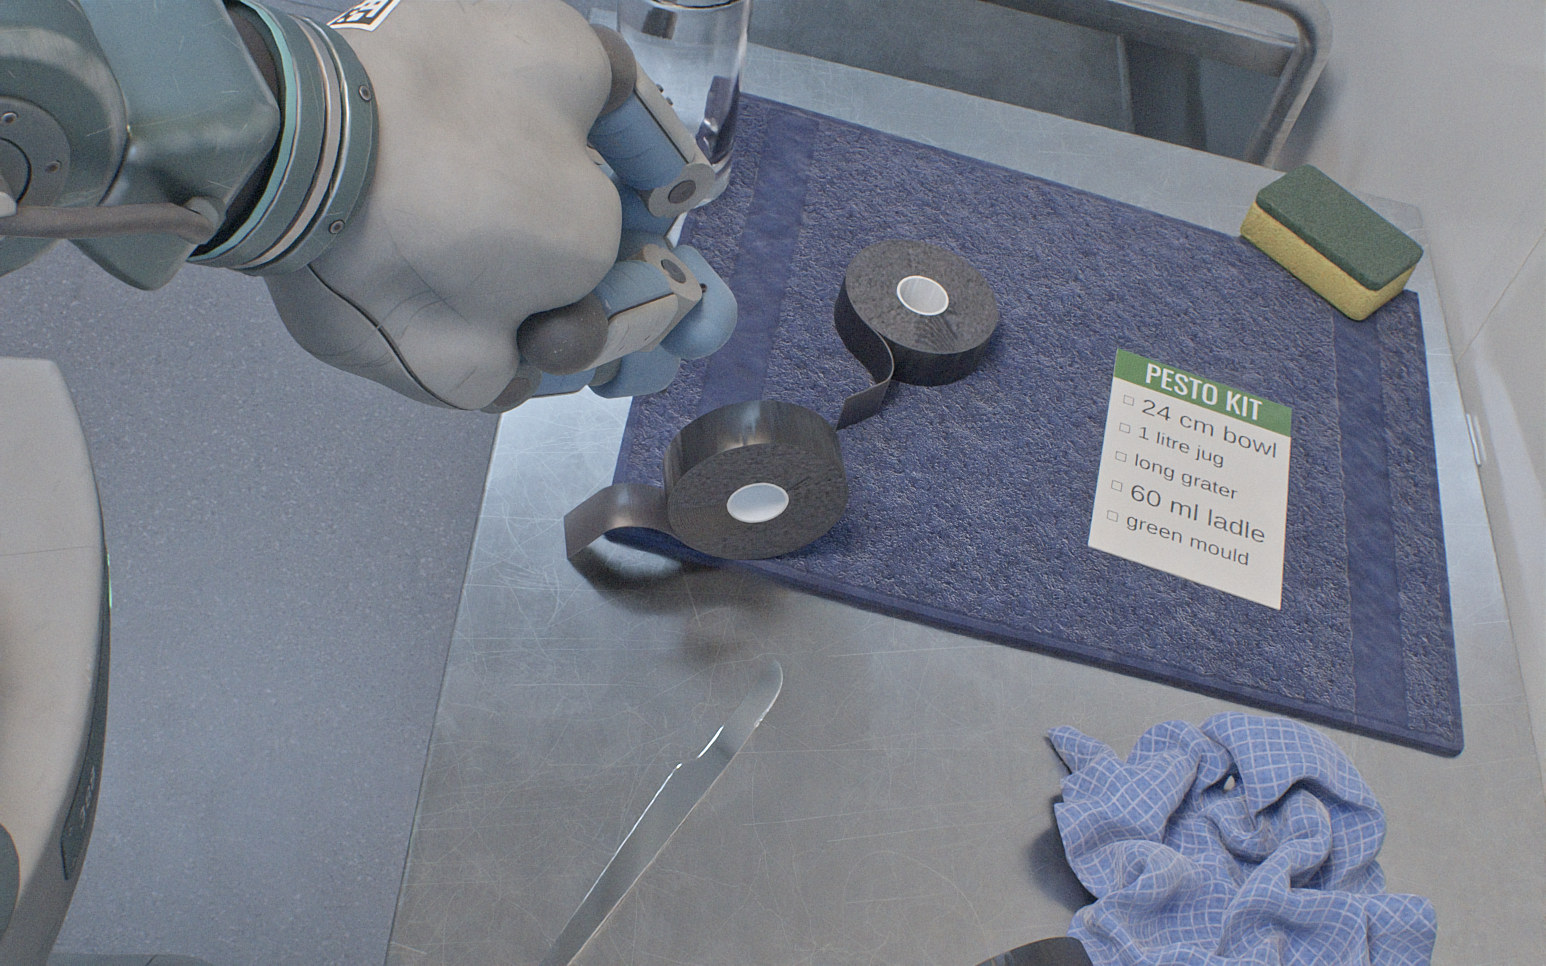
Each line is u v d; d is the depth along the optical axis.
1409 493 1.071
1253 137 1.436
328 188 0.427
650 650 0.894
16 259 0.379
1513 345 1.102
